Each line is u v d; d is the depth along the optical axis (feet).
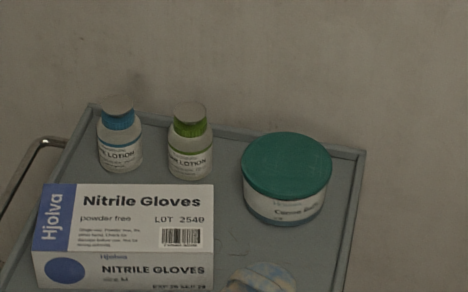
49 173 5.220
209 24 4.222
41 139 4.353
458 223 4.595
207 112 4.580
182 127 4.052
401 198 4.593
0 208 4.020
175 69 4.456
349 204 4.060
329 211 4.102
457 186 4.438
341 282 3.733
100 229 3.674
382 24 3.961
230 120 4.572
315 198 3.938
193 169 4.156
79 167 4.265
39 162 5.183
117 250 3.596
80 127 4.380
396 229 4.743
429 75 4.065
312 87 4.295
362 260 4.967
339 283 3.727
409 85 4.131
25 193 5.401
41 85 4.780
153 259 3.619
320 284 3.797
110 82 4.630
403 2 3.860
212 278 3.703
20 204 5.483
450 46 3.935
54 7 4.409
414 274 4.926
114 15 4.341
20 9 4.477
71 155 4.283
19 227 5.636
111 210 3.752
